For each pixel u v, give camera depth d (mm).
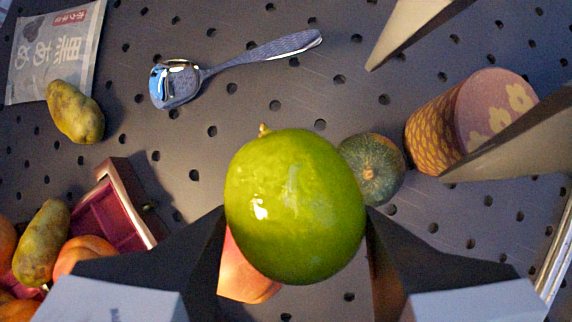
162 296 75
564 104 78
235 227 116
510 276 78
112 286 76
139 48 380
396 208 343
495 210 328
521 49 330
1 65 410
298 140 115
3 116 404
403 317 77
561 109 76
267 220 107
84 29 369
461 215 332
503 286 72
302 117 355
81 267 83
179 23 375
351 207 113
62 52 363
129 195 333
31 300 271
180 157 367
